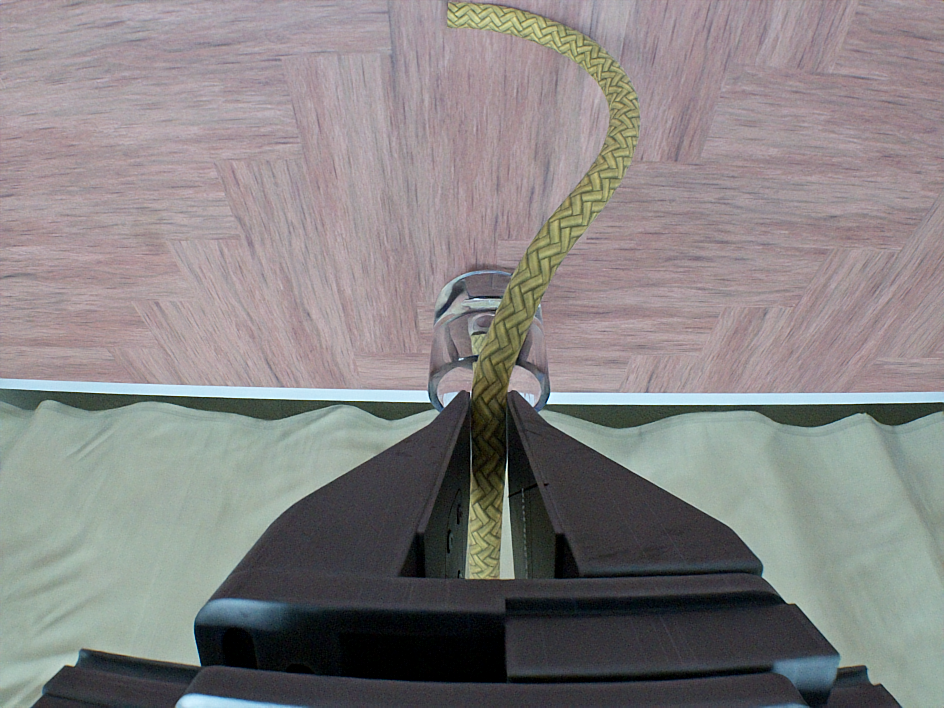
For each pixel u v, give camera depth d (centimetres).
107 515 31.6
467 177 22.7
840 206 22.9
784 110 19.6
